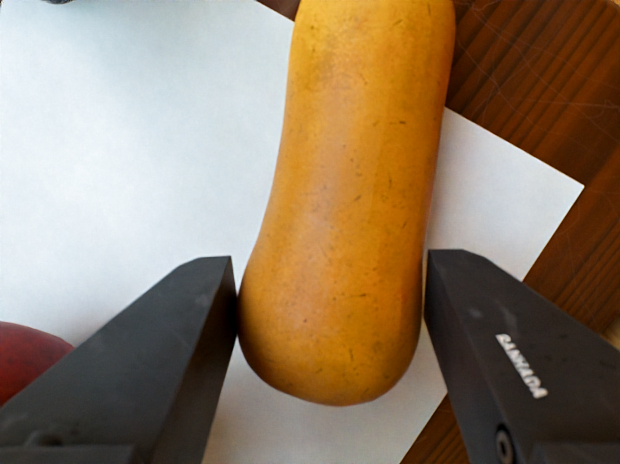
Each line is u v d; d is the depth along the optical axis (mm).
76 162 168
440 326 116
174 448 81
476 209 158
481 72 152
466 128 154
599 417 73
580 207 156
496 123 154
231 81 159
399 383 170
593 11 146
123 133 165
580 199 155
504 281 111
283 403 175
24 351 117
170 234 169
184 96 161
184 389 87
